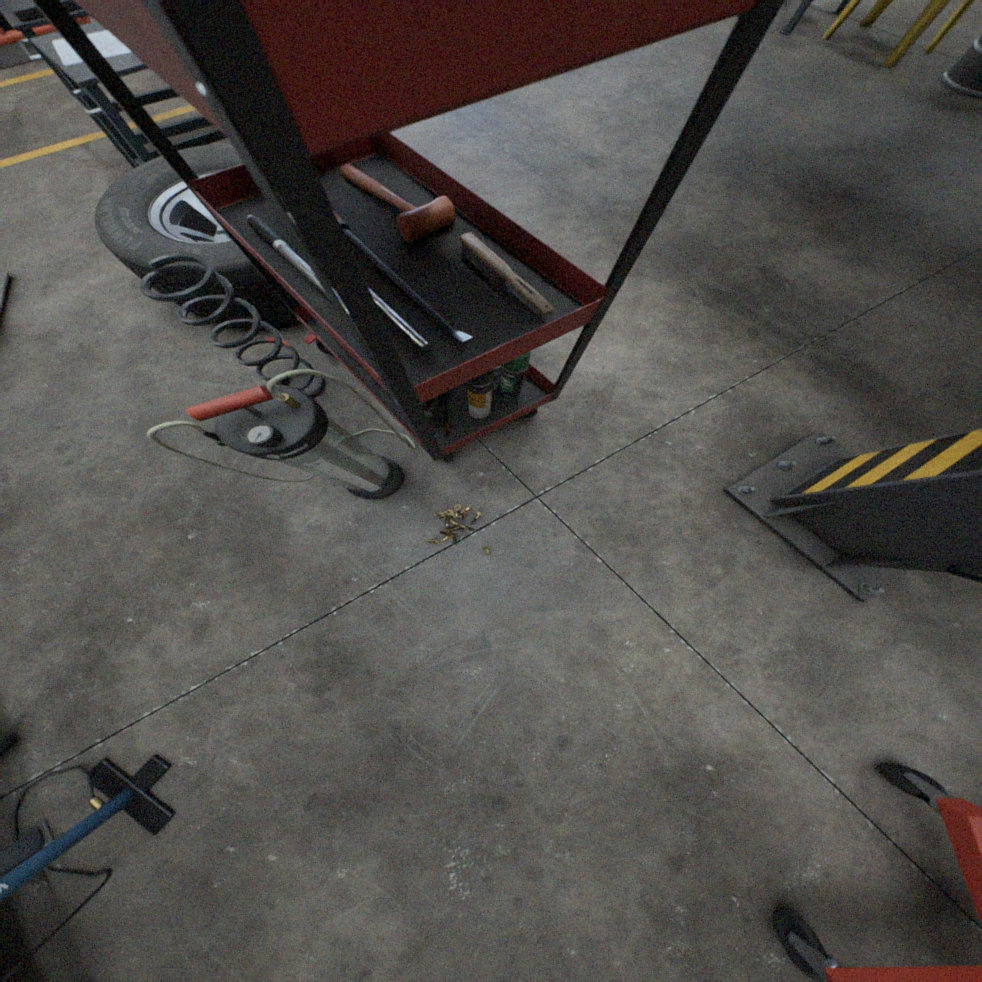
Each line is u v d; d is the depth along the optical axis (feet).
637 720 2.487
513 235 1.872
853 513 2.430
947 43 5.500
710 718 2.489
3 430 3.290
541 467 3.138
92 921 2.149
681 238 4.092
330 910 2.161
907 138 4.701
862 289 3.817
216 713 2.514
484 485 3.083
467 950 2.098
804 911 2.148
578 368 3.491
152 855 2.253
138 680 2.587
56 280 3.921
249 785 2.373
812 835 2.269
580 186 4.408
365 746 2.443
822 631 2.675
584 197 4.339
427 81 0.559
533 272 1.906
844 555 2.769
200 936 2.124
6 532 2.964
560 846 2.257
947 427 3.251
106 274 3.947
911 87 5.101
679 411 3.322
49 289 3.876
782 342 3.585
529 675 2.585
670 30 0.681
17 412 3.354
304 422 1.487
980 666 2.590
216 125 0.578
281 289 2.782
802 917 2.139
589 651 2.637
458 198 2.002
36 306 3.795
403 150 2.073
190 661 2.628
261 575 2.835
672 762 2.404
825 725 2.471
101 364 3.536
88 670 2.611
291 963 2.083
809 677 2.572
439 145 4.701
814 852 2.241
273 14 0.424
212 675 2.596
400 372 1.291
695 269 3.928
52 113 4.992
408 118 0.592
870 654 2.620
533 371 2.839
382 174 2.189
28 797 2.357
